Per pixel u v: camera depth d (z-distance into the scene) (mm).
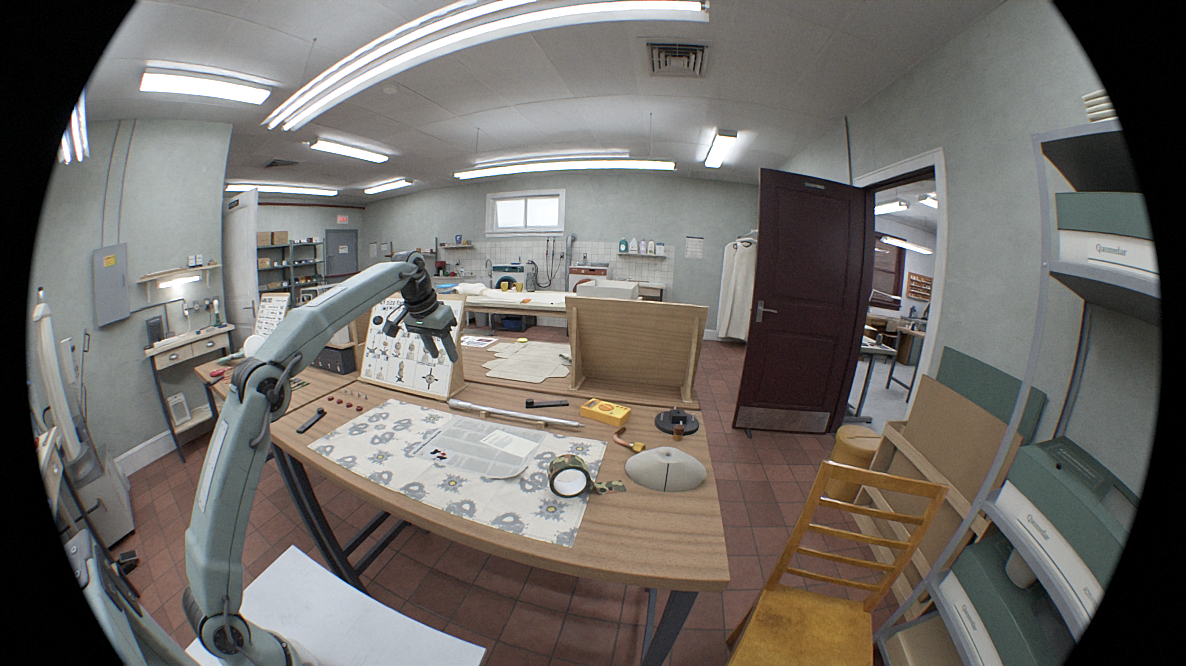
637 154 4002
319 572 412
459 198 5818
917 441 1037
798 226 2011
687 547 449
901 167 1262
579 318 1035
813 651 444
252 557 745
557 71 1935
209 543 129
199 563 106
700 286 5334
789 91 1741
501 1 682
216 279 1521
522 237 5759
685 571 401
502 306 2838
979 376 746
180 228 1027
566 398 1008
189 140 823
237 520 177
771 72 1567
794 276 2106
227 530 159
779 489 1707
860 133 1654
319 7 649
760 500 1632
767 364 2305
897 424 1221
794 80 1573
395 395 930
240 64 666
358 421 741
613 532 487
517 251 5836
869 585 504
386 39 767
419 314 563
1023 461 269
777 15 973
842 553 1119
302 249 4898
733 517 1521
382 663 284
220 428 202
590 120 2921
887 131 1317
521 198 5654
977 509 387
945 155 848
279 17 540
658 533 484
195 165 990
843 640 439
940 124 805
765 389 2351
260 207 3642
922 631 418
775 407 2355
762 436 2354
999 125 397
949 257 980
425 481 565
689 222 5115
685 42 1441
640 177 5092
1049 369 342
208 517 142
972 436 674
